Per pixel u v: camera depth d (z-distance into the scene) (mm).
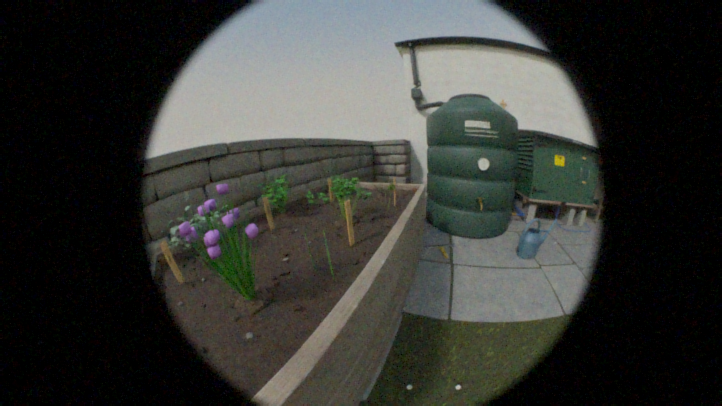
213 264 175
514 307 512
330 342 156
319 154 1216
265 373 110
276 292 278
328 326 180
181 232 123
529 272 687
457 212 1225
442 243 1211
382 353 422
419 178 2285
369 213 694
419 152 2176
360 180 1887
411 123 2093
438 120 1171
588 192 741
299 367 114
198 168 442
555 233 966
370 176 2126
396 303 502
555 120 1130
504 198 1052
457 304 649
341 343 177
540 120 1268
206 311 171
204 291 217
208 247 171
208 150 462
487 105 911
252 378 94
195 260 311
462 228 1222
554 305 385
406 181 2057
